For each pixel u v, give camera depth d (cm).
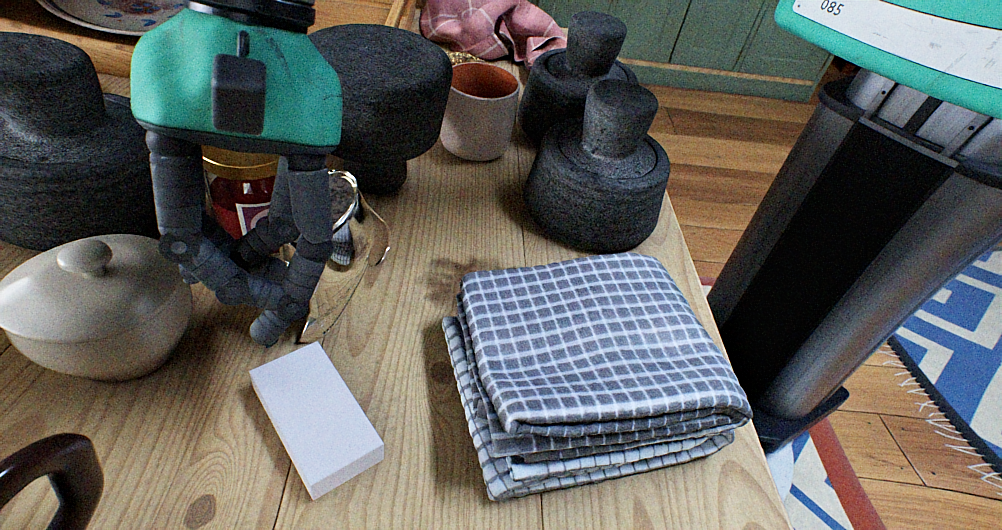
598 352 38.2
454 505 36.4
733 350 119.9
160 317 36.5
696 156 217.9
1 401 38.0
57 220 44.1
